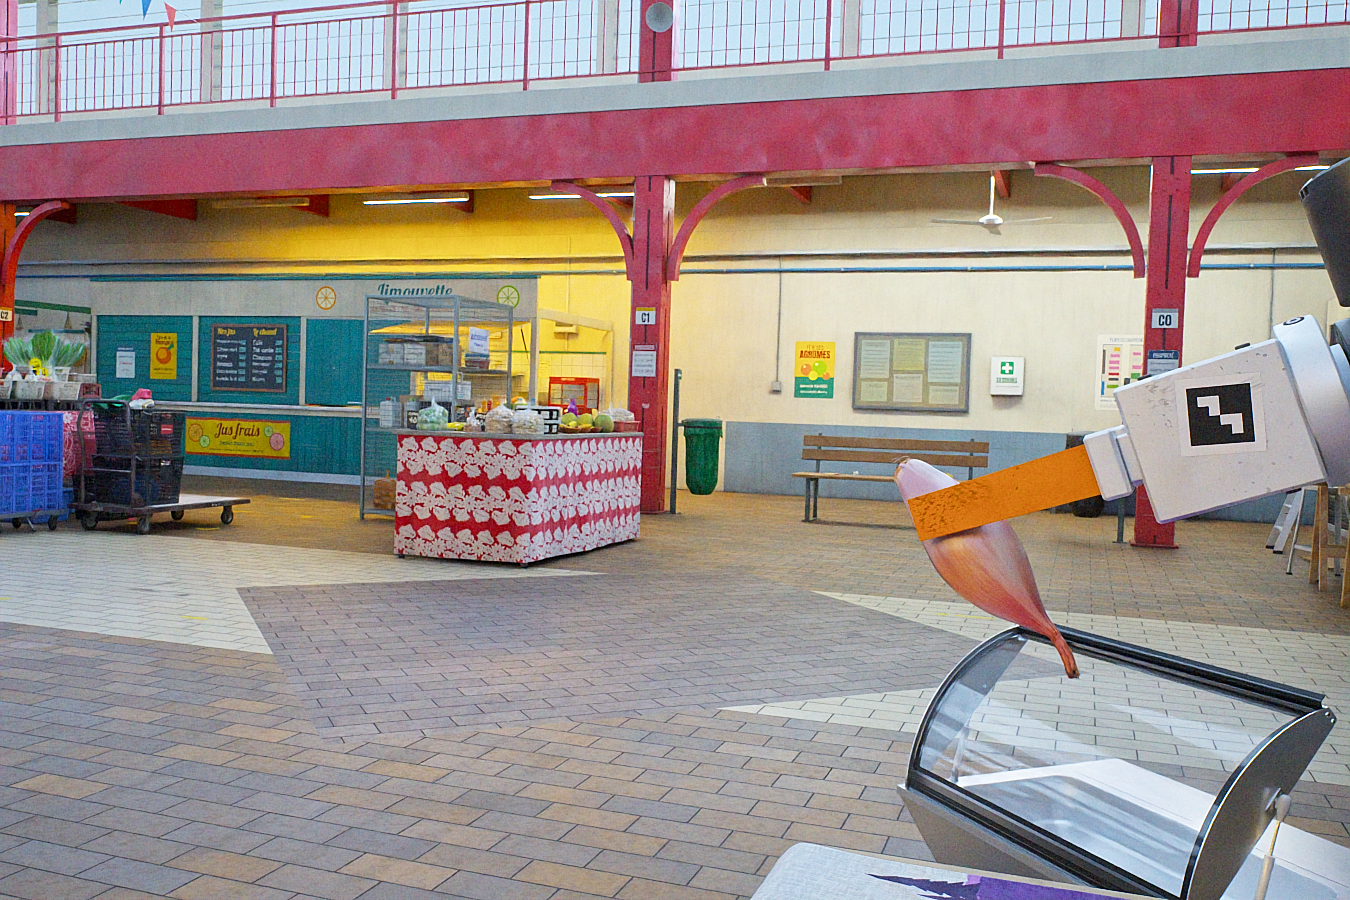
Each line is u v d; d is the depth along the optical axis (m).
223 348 14.597
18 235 14.139
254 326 14.423
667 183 11.345
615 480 8.647
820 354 14.289
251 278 14.369
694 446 11.272
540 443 7.439
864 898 0.620
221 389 14.612
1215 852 1.920
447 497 7.522
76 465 9.349
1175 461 0.477
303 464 14.221
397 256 16.066
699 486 11.281
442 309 13.518
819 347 14.292
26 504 8.290
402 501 7.625
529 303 13.144
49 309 16.864
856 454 11.389
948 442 11.126
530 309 13.141
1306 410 0.455
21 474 8.236
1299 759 1.990
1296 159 9.531
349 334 13.966
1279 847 2.327
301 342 14.192
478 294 13.357
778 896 0.616
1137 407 0.483
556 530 7.686
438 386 9.696
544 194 13.885
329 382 14.075
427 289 13.577
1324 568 7.542
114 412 8.595
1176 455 0.477
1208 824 1.931
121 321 15.146
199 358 14.741
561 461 7.742
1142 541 9.901
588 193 11.629
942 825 2.507
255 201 15.274
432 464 7.552
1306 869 2.216
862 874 0.652
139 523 8.439
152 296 14.922
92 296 15.250
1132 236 9.959
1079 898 0.629
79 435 8.516
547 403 15.528
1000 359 13.462
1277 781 1.971
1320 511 7.620
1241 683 2.155
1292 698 2.057
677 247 11.329
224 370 14.599
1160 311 9.805
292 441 14.268
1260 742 1.986
